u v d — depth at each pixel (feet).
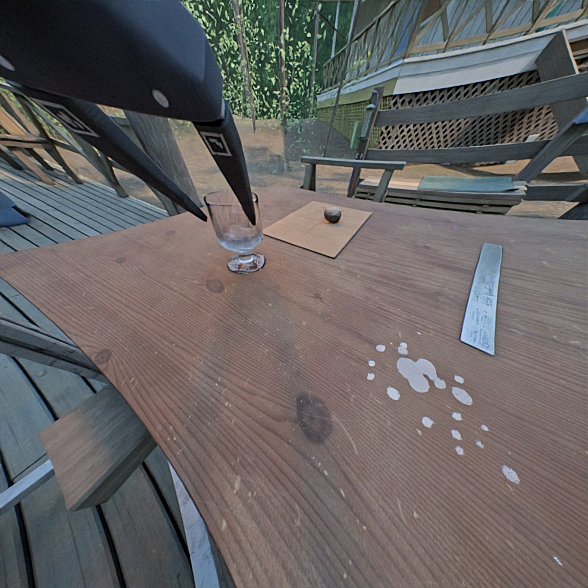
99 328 0.758
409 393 0.587
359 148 7.787
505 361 0.683
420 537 0.418
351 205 1.928
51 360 1.527
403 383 0.607
